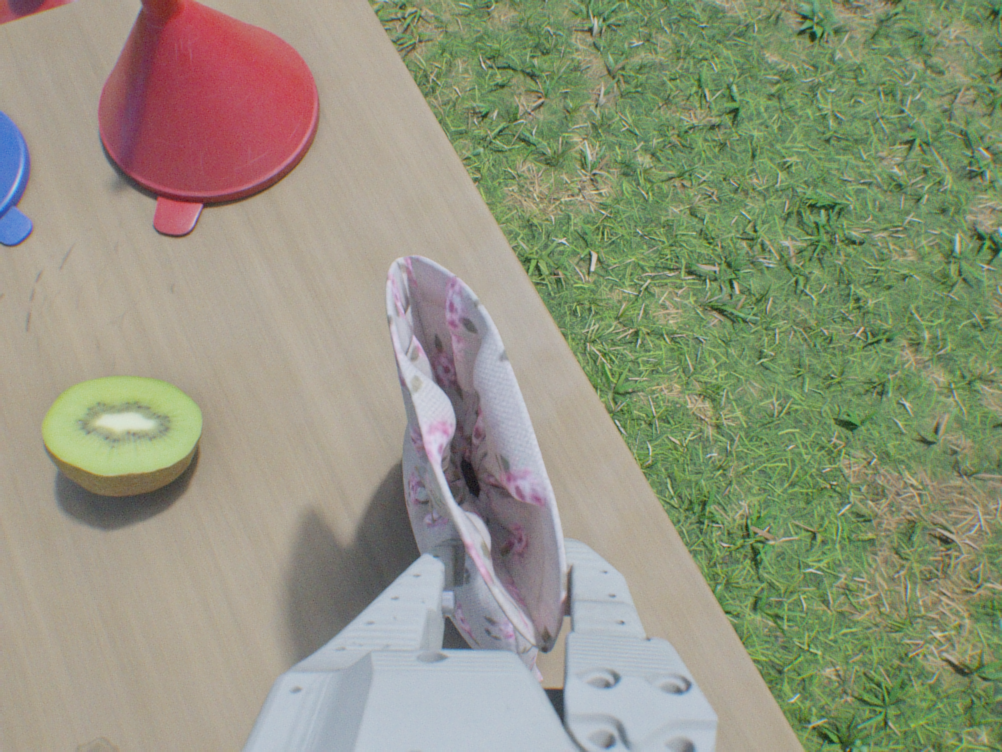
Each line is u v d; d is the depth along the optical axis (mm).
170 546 305
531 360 344
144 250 349
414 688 95
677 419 970
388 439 327
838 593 910
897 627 901
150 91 325
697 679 303
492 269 359
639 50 1172
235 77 332
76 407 284
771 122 1143
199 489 314
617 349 997
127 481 277
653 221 1068
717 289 1039
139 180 353
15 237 344
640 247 1052
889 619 904
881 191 1114
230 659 293
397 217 364
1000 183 1135
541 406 337
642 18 1194
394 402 333
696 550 915
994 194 1128
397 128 382
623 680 97
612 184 1084
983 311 1045
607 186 1083
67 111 371
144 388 302
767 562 899
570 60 1155
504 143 1095
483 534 163
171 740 282
